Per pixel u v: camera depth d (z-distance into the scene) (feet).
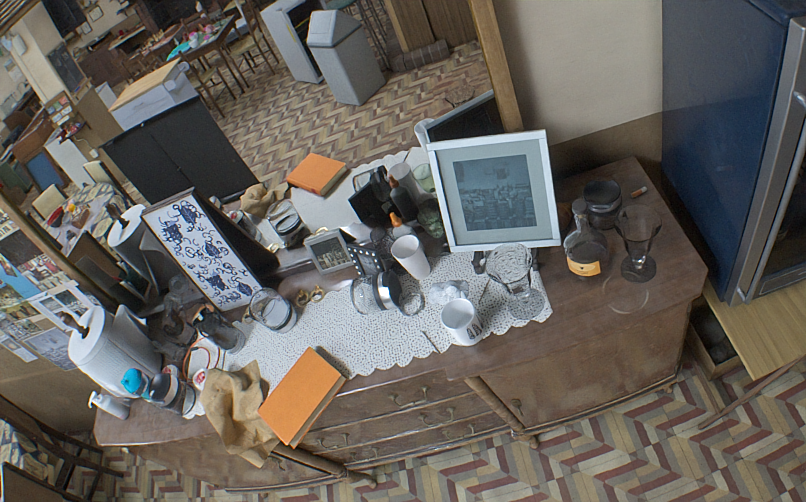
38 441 3.288
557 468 4.985
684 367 5.708
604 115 4.153
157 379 2.829
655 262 3.539
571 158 4.389
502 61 3.250
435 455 5.260
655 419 5.262
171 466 3.325
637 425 5.245
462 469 5.094
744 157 2.738
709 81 2.968
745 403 5.175
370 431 3.850
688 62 3.240
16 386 3.929
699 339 5.421
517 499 4.746
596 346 3.456
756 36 2.205
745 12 2.238
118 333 2.854
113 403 2.732
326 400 2.973
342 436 3.794
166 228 3.098
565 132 4.150
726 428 4.993
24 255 2.805
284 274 3.911
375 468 5.160
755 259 3.099
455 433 4.438
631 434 5.172
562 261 3.689
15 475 2.246
